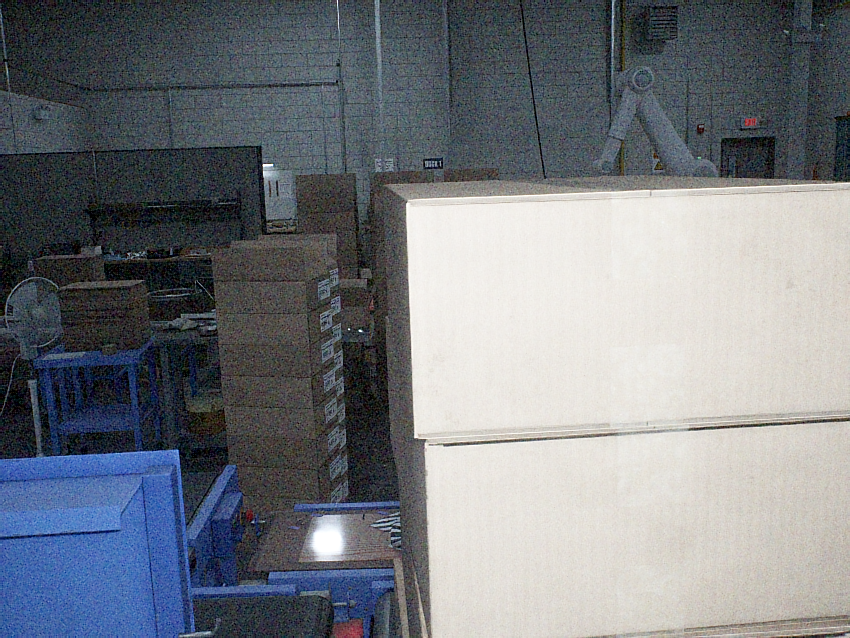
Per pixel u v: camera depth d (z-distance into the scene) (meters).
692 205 0.518
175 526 1.158
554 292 0.522
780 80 14.165
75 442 5.882
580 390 0.534
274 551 2.307
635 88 6.879
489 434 0.539
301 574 2.162
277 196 13.839
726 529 0.565
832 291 0.535
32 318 5.121
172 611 1.178
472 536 0.548
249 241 4.223
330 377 4.081
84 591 1.205
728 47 13.995
